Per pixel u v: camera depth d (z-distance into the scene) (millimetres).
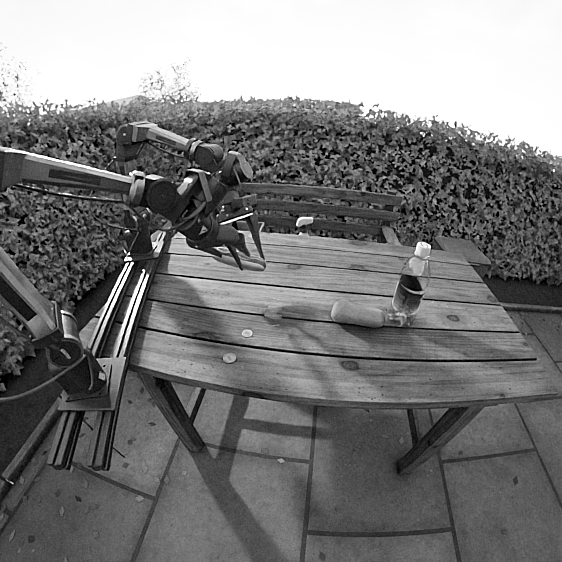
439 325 641
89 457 291
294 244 1001
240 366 525
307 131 1764
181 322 622
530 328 1634
